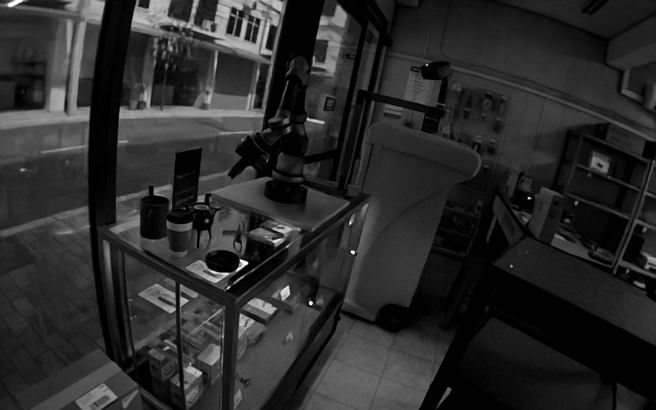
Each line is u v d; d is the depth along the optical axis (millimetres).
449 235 3944
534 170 3437
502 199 3070
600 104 2968
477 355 1091
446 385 980
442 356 2086
